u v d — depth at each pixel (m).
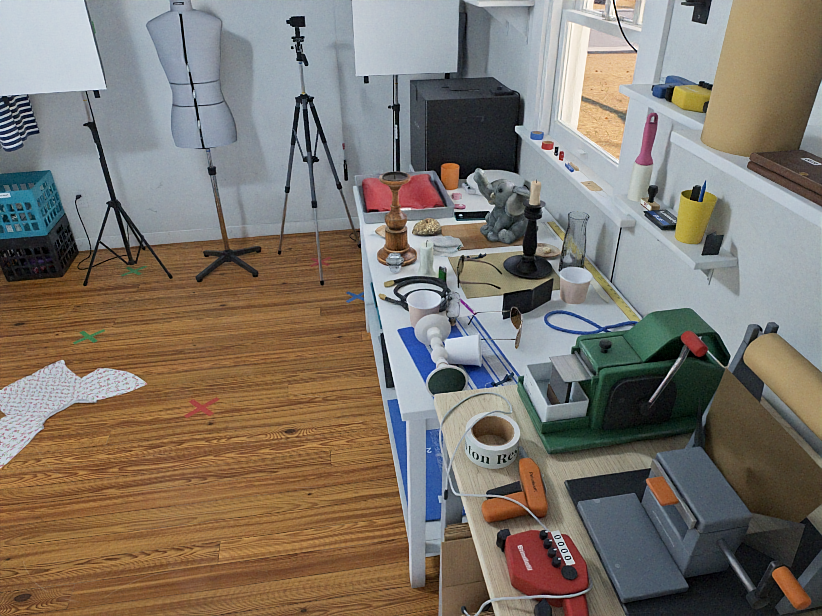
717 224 1.386
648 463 1.102
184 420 2.465
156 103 3.414
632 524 0.953
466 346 1.503
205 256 3.707
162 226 3.815
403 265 2.002
